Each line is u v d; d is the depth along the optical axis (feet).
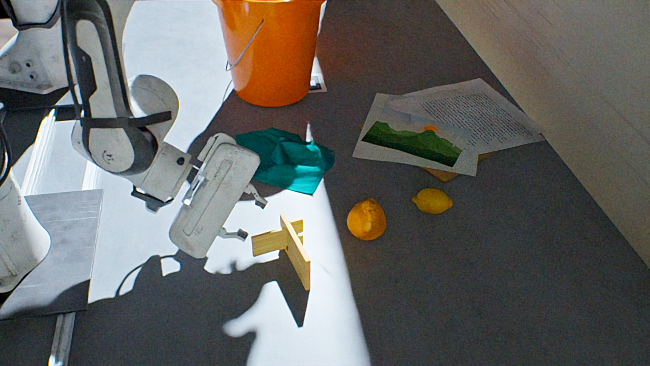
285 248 3.513
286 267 3.434
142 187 3.172
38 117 4.537
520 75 5.239
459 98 4.860
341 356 2.989
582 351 3.046
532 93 5.058
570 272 3.458
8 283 3.142
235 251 3.521
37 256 3.281
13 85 4.659
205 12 6.041
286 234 3.430
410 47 5.564
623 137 3.926
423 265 3.472
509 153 4.330
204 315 3.161
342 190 3.969
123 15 2.547
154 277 3.353
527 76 5.118
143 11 6.024
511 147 4.387
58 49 4.574
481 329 3.135
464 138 4.413
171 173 3.134
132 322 3.116
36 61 4.556
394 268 3.448
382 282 3.365
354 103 4.796
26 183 3.846
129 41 5.520
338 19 5.990
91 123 2.652
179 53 5.366
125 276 3.354
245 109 4.691
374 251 3.548
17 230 3.138
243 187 3.293
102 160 2.726
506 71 5.497
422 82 5.077
